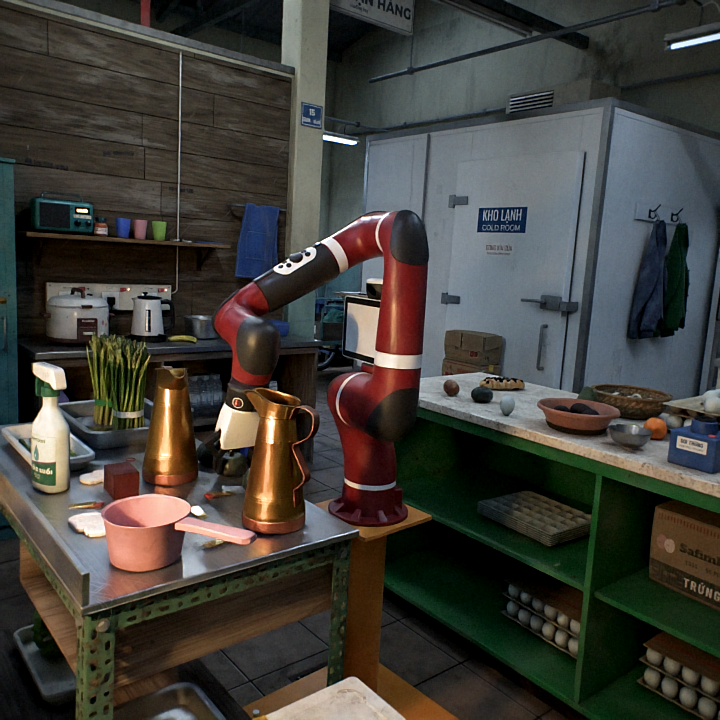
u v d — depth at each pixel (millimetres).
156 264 3556
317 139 4029
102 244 3367
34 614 1758
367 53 9226
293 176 3976
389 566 2599
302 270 1495
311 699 1184
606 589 1844
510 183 4530
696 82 5888
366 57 9246
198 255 3693
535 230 4391
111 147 3328
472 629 2194
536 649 2106
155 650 1081
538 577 2290
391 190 5575
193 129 3576
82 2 7576
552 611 2115
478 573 2586
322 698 1188
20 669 1717
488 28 7602
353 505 1698
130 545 1028
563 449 1834
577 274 4258
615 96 5688
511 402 2061
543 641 2153
